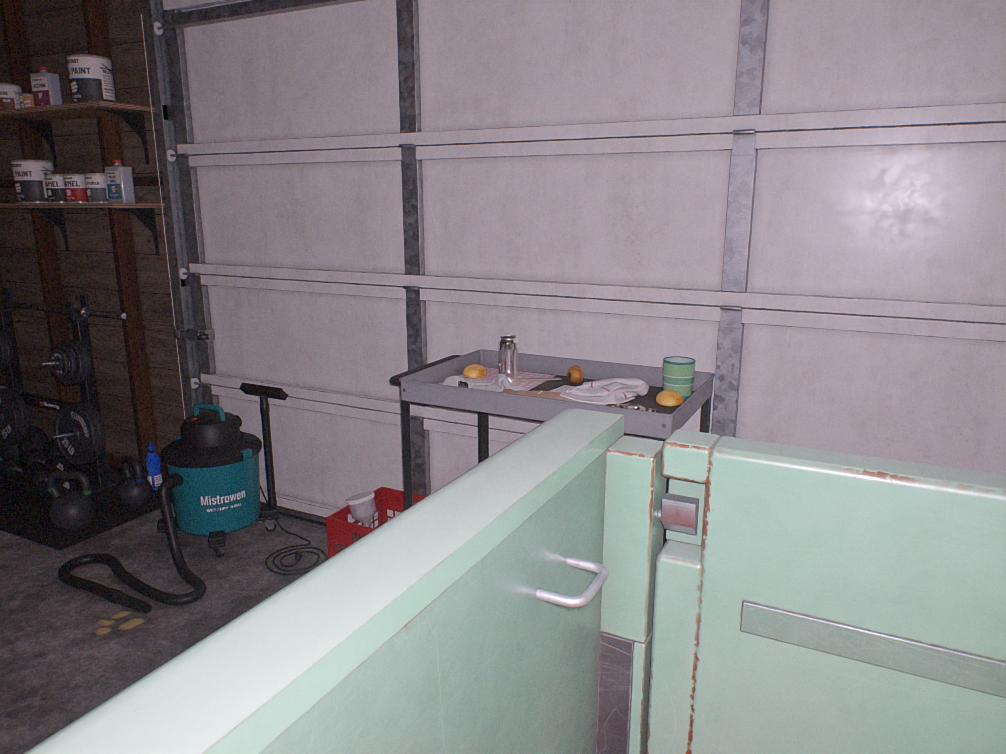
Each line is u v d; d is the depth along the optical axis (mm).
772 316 2145
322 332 2991
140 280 3600
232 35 2881
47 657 2279
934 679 586
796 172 2063
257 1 2693
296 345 3071
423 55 2519
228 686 317
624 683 722
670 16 2129
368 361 2913
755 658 655
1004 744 575
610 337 2423
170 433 3743
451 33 2455
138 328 3637
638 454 665
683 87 2154
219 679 322
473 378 2332
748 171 2092
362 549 441
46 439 3880
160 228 3457
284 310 3061
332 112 2741
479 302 2587
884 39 1903
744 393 2260
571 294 2421
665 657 697
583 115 2307
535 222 2459
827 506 599
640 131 2207
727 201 2135
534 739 592
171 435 3742
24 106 3308
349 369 2967
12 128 3808
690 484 686
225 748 289
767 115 2039
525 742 575
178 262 3191
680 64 2144
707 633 672
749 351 2226
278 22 2768
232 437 2926
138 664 2243
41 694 2108
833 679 627
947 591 571
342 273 2840
